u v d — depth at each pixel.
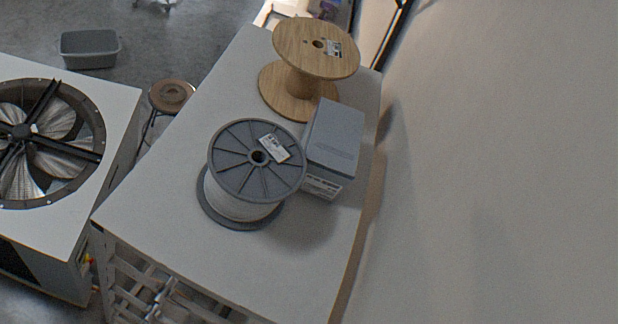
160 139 0.867
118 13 4.426
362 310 0.413
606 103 0.129
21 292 1.771
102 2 4.637
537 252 0.144
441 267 0.286
